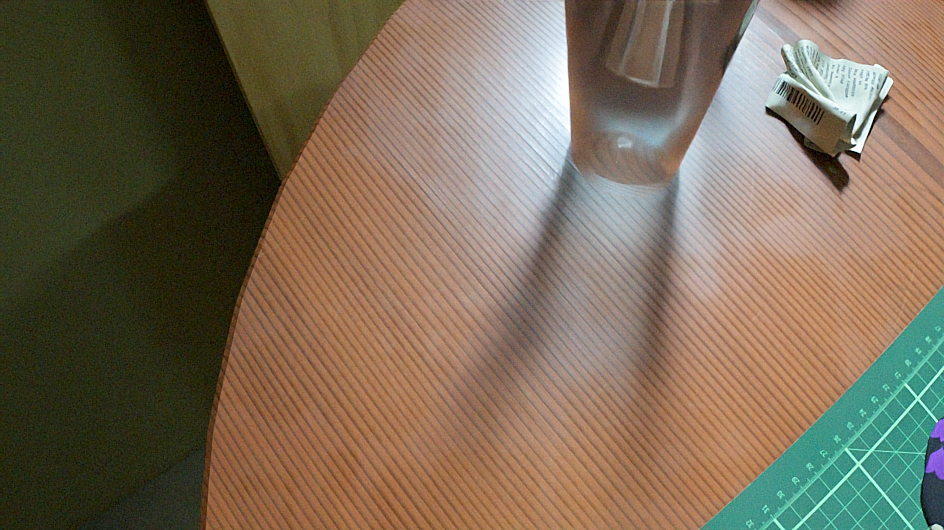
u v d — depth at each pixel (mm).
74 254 842
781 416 338
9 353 862
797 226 386
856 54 446
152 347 1029
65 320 894
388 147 415
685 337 359
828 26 458
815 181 399
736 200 394
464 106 427
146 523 1193
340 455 336
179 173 872
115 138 782
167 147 837
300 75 807
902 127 418
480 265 380
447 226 390
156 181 857
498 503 325
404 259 382
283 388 352
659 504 322
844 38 453
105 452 1104
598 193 398
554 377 352
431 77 438
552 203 395
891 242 380
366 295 373
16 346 864
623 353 356
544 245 384
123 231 871
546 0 467
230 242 999
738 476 326
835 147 399
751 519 313
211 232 966
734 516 315
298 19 759
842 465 322
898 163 405
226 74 824
